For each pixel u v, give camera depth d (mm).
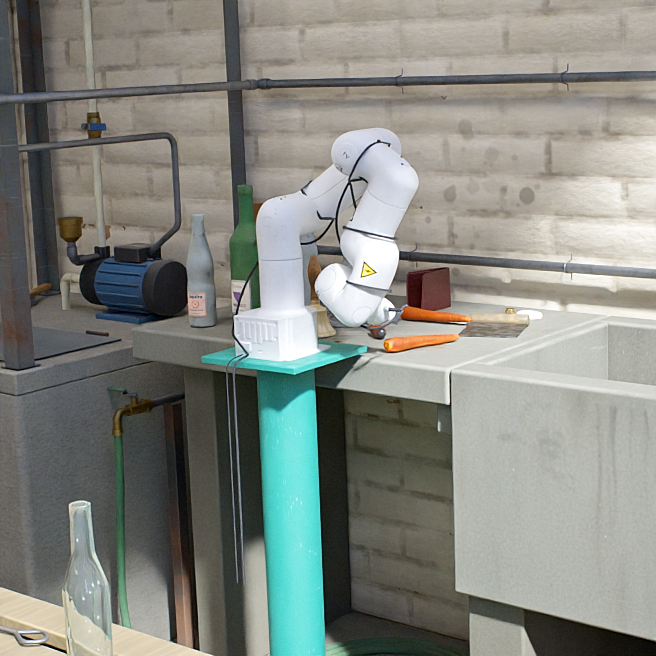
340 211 2657
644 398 2309
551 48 2989
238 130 3501
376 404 3445
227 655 3249
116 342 3314
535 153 3050
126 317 3564
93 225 3987
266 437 2636
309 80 3349
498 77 3024
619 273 2921
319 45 3370
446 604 3418
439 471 3357
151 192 3819
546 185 3047
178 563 3328
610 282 2994
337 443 3491
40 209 4027
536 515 2479
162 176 3775
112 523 3277
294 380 2602
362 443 3494
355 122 3342
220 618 3239
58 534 3154
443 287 3124
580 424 2392
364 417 3482
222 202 3660
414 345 2710
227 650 3247
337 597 3548
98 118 3590
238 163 3511
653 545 2344
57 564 3159
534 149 3050
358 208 2487
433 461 3371
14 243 3002
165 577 3427
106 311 3731
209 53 3594
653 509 2332
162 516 3401
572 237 3029
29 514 3088
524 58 3034
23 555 3108
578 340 2829
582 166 2985
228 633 3243
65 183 4024
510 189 3105
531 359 2696
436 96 3193
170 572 3439
